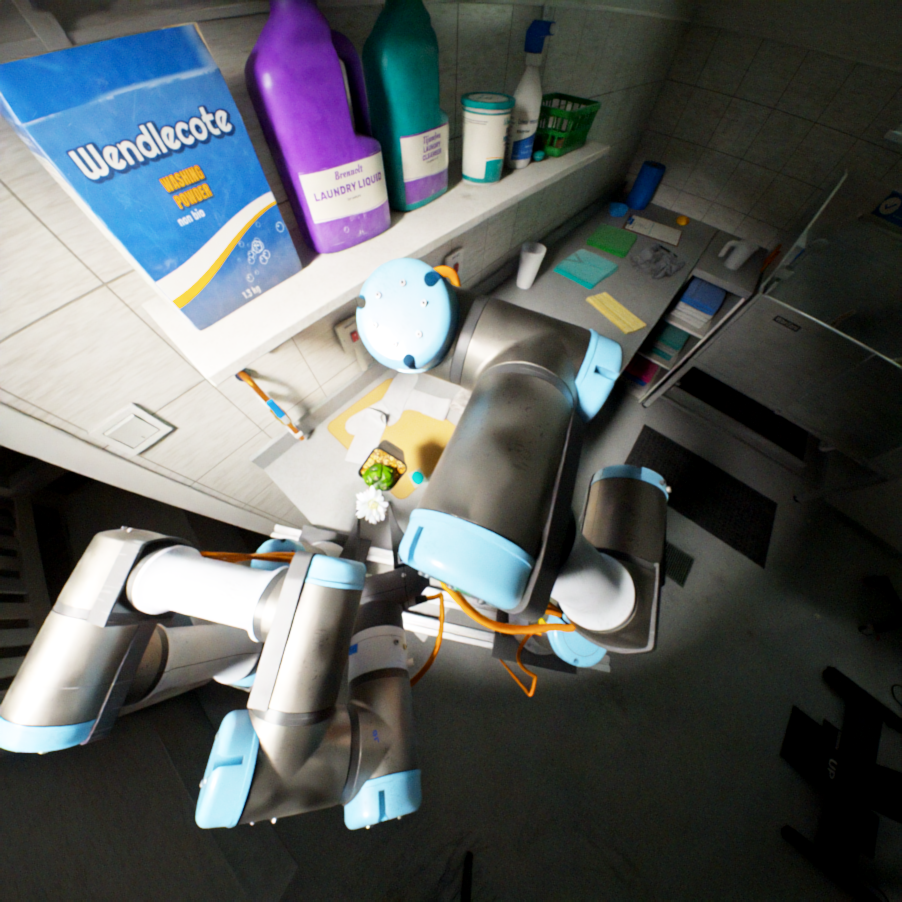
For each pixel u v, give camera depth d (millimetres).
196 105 238
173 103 225
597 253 1296
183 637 286
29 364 331
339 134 334
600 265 1205
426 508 117
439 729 1168
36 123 175
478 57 530
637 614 202
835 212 1121
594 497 287
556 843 986
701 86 1160
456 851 980
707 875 908
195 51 217
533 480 116
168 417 514
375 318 155
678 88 1214
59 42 211
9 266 274
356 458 776
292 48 262
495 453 117
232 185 296
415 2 321
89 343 369
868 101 869
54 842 545
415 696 1224
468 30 481
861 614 1333
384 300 150
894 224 1009
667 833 984
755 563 1478
